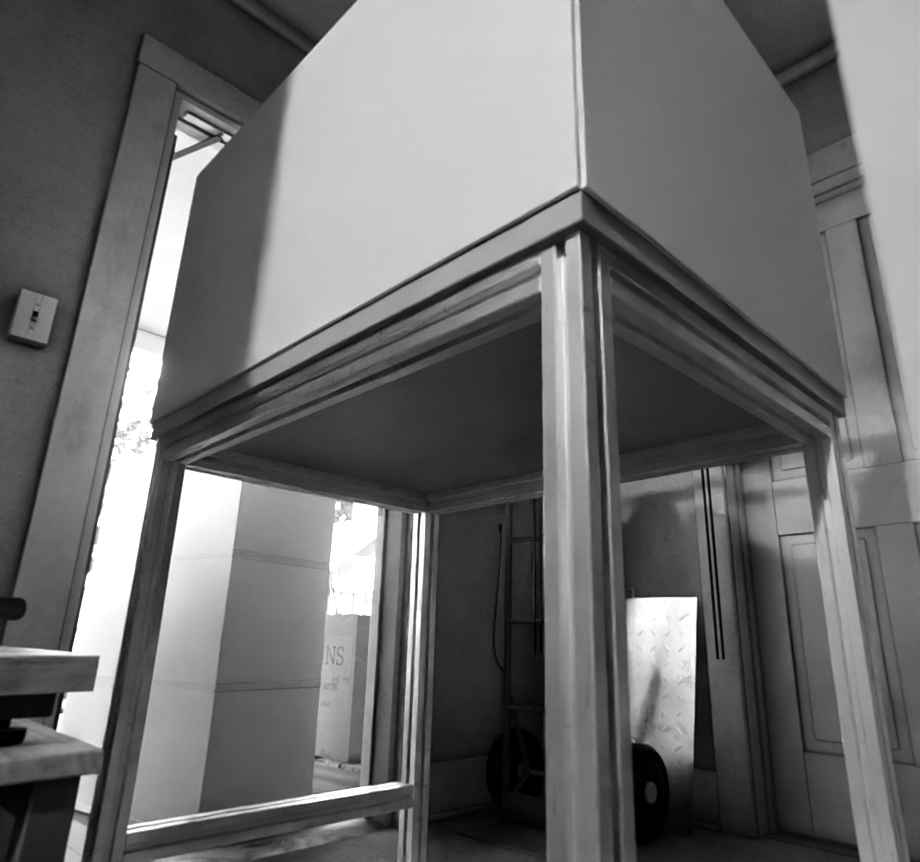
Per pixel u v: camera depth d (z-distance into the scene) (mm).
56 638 1431
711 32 952
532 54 678
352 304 817
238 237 1165
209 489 2083
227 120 2044
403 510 1639
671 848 1790
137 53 1877
